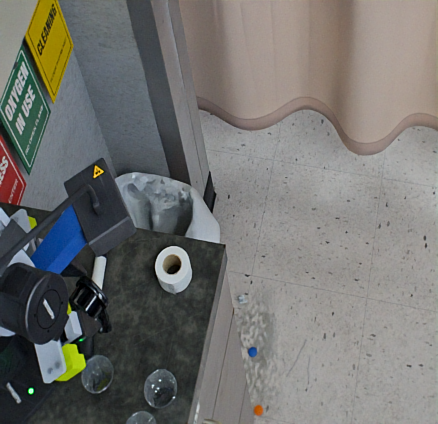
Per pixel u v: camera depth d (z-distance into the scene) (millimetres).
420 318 1956
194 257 1074
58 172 1616
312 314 1990
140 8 1466
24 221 858
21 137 1364
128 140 1828
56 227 786
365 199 2116
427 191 2106
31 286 704
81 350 1013
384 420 1857
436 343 1924
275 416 1888
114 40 1559
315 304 2001
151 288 1061
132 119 1757
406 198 2104
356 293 2002
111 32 1543
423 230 2058
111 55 1598
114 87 1681
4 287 717
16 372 1019
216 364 1142
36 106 1407
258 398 1911
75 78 1644
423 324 1948
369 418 1863
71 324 833
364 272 2025
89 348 1015
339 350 1942
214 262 1068
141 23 1498
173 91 1658
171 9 1574
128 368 1015
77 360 814
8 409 998
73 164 1688
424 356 1913
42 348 818
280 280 2040
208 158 2224
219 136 2253
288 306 2006
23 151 1378
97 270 1063
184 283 1045
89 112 1742
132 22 1502
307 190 2146
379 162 2160
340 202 2120
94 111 1770
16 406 999
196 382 999
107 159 1889
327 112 2249
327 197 2130
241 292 2037
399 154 2165
